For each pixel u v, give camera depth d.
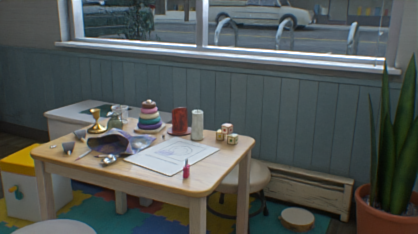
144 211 1.883
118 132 1.353
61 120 2.054
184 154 1.321
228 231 1.727
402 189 1.441
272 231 1.731
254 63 1.879
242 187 1.528
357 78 1.670
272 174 1.915
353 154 1.754
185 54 2.011
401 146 1.501
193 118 1.450
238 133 2.011
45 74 2.606
